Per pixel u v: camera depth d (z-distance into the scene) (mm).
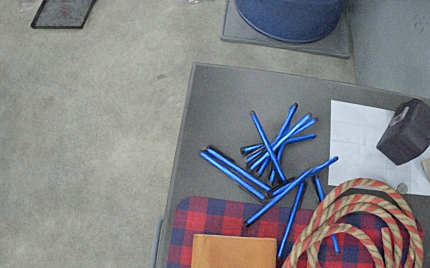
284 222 380
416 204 380
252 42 1448
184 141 419
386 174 395
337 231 348
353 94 437
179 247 373
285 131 401
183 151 415
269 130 422
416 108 339
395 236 358
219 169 406
